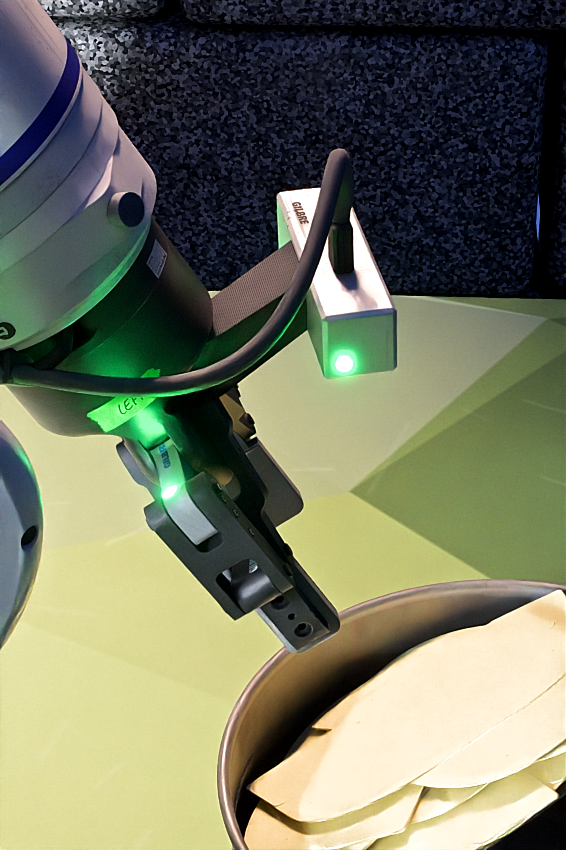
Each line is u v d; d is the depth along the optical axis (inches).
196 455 28.31
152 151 84.55
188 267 28.59
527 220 85.50
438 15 80.56
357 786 34.25
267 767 37.71
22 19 25.44
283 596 29.67
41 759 39.93
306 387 50.49
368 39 81.71
